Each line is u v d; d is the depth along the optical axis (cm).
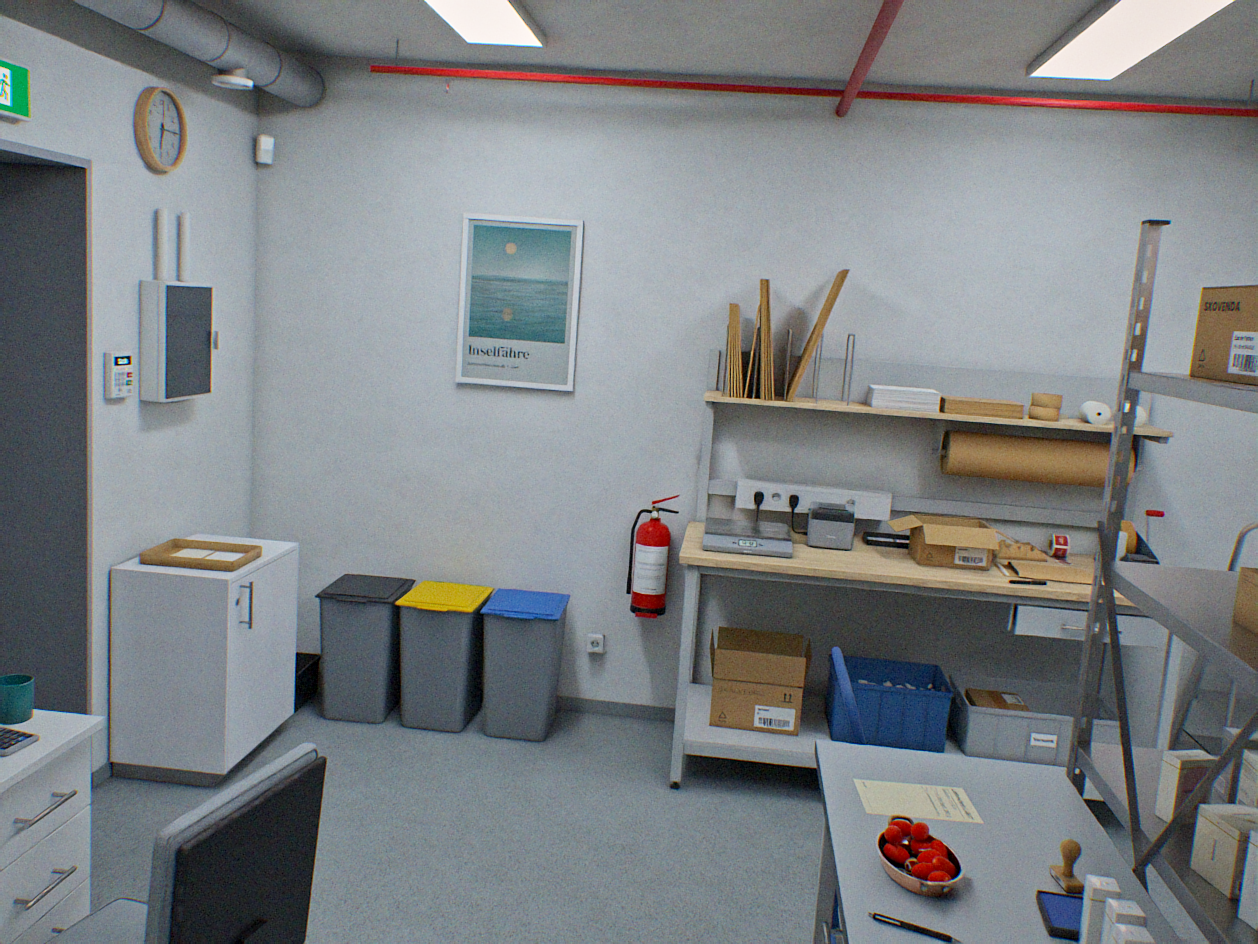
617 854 363.5
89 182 352.6
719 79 444.2
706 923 326.7
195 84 412.8
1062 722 409.2
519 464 475.0
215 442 452.2
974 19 337.9
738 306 423.0
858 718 242.0
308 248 471.6
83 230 353.5
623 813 392.8
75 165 345.0
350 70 459.3
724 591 473.2
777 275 452.4
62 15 332.7
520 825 378.6
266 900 204.0
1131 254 436.9
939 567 409.6
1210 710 458.4
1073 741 227.4
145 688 386.5
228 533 471.0
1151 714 461.2
